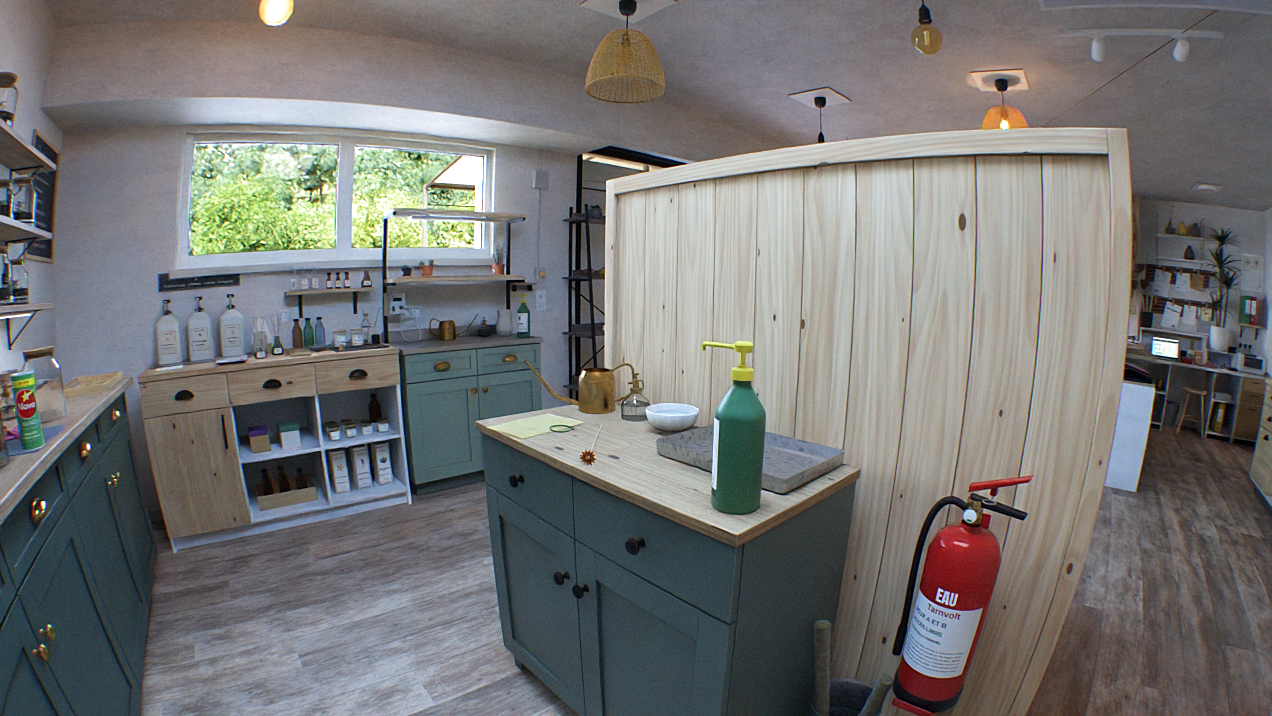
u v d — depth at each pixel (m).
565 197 3.869
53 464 0.753
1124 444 2.837
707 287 1.394
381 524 2.541
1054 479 0.822
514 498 1.338
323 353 2.434
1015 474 0.880
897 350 1.042
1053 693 1.262
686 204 1.410
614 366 1.702
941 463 0.993
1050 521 0.829
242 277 2.413
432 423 2.933
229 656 1.336
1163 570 1.800
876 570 1.118
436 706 1.348
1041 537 0.843
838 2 2.064
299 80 2.056
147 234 1.965
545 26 2.436
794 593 0.985
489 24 2.352
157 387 1.786
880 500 1.101
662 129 3.794
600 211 3.865
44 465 0.645
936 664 0.841
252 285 2.463
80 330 1.746
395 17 2.115
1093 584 1.835
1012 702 0.873
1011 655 0.882
